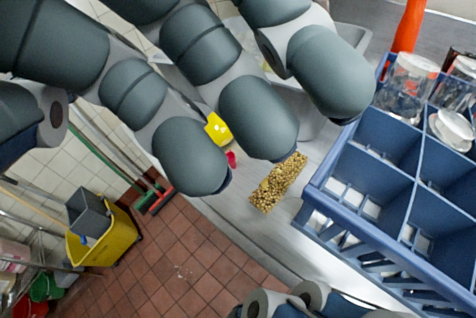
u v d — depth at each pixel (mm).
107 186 1133
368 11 309
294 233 219
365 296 151
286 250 209
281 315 56
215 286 926
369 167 182
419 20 187
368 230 104
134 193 1364
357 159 190
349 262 164
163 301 903
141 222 1267
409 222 173
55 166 775
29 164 640
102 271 1063
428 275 73
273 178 269
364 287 157
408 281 100
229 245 1062
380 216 190
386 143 227
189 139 57
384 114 202
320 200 127
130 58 55
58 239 923
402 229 118
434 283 71
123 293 952
